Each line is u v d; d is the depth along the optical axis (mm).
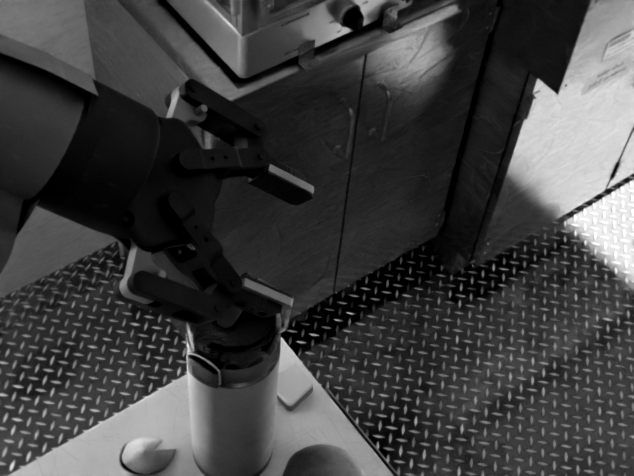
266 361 797
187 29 1572
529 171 2102
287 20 1457
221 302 552
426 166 2074
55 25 1758
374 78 1725
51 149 490
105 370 2164
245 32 1416
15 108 478
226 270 559
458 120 2022
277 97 1589
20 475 955
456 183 2199
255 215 1791
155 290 528
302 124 1685
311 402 1028
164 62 1553
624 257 2472
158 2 1608
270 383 833
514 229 2280
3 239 501
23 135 482
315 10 1482
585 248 2481
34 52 497
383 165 1957
